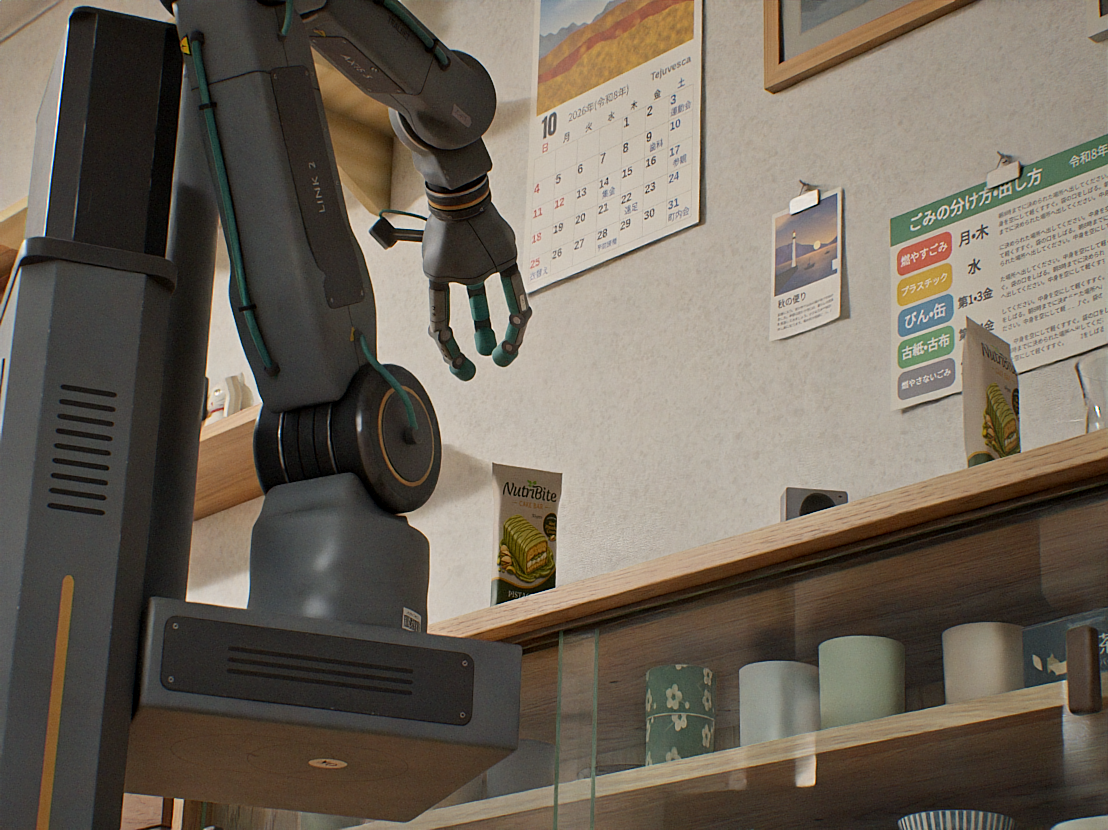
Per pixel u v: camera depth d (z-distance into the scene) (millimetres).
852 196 2622
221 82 1842
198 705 1695
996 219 2452
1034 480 1788
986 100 2510
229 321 3532
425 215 3225
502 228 2176
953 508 1852
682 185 2832
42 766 1630
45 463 1699
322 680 1731
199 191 2091
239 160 1847
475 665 1777
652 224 2854
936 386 2452
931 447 2442
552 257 2980
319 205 1868
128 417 1731
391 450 1860
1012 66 2495
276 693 1716
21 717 1636
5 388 1735
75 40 1843
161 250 1814
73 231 1778
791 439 2596
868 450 2506
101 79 1825
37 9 4283
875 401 2517
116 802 1658
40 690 1646
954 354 2446
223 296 3563
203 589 3396
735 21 2847
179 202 2086
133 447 1729
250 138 1838
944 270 2487
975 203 2480
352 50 1998
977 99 2520
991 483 1810
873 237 2582
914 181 2558
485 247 2168
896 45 2632
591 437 2847
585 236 2943
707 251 2778
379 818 2014
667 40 2926
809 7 2737
